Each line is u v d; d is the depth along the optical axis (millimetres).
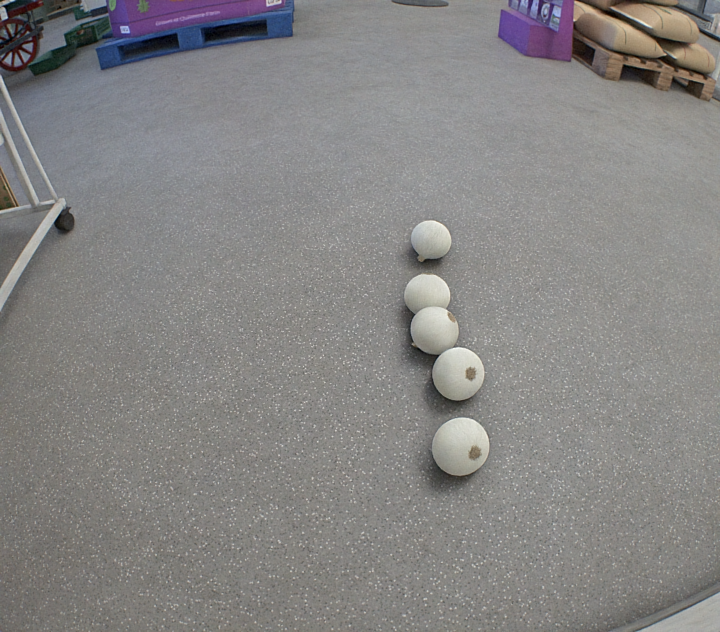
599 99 1690
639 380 740
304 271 937
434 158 1244
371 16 2646
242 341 820
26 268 987
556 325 832
